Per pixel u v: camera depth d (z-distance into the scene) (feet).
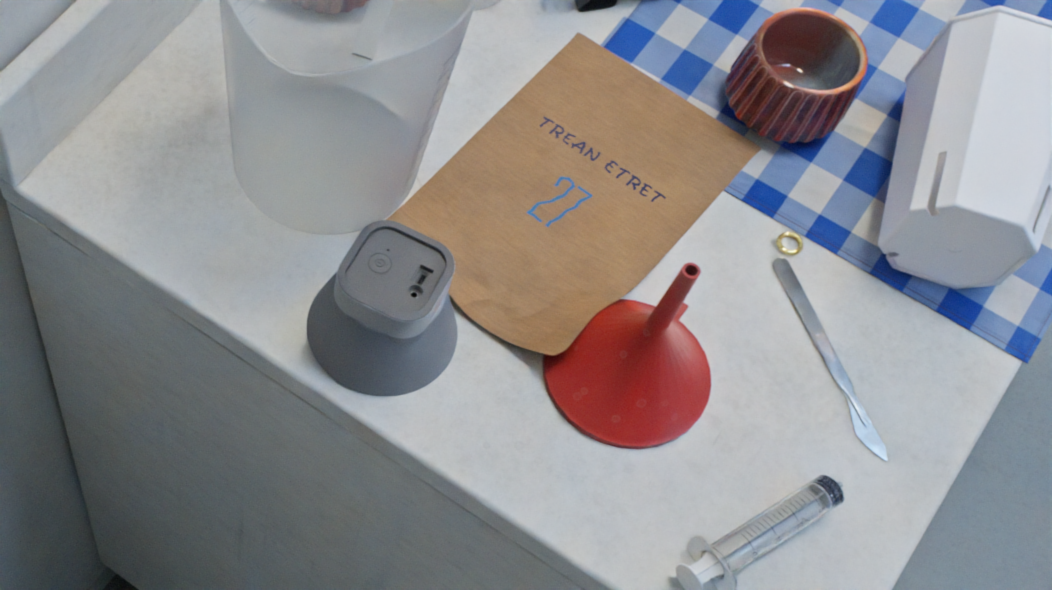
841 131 2.811
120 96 2.834
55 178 2.743
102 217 2.704
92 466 4.053
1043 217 2.452
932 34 2.925
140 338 2.934
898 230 2.552
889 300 2.642
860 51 2.681
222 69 2.868
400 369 2.481
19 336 3.333
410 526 2.772
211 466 3.311
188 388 2.984
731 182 2.753
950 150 2.480
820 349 2.584
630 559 2.406
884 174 2.765
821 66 2.818
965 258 2.550
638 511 2.446
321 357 2.550
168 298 2.658
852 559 2.411
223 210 2.715
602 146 2.786
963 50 2.555
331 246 2.681
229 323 2.603
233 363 2.703
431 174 2.758
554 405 2.536
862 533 2.433
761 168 2.768
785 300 2.640
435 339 2.467
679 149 2.781
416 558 2.893
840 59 2.763
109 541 4.704
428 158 2.775
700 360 2.530
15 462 3.810
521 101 2.832
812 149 2.790
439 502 2.579
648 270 2.652
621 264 2.659
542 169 2.760
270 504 3.245
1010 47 2.512
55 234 2.786
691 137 2.795
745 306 2.633
